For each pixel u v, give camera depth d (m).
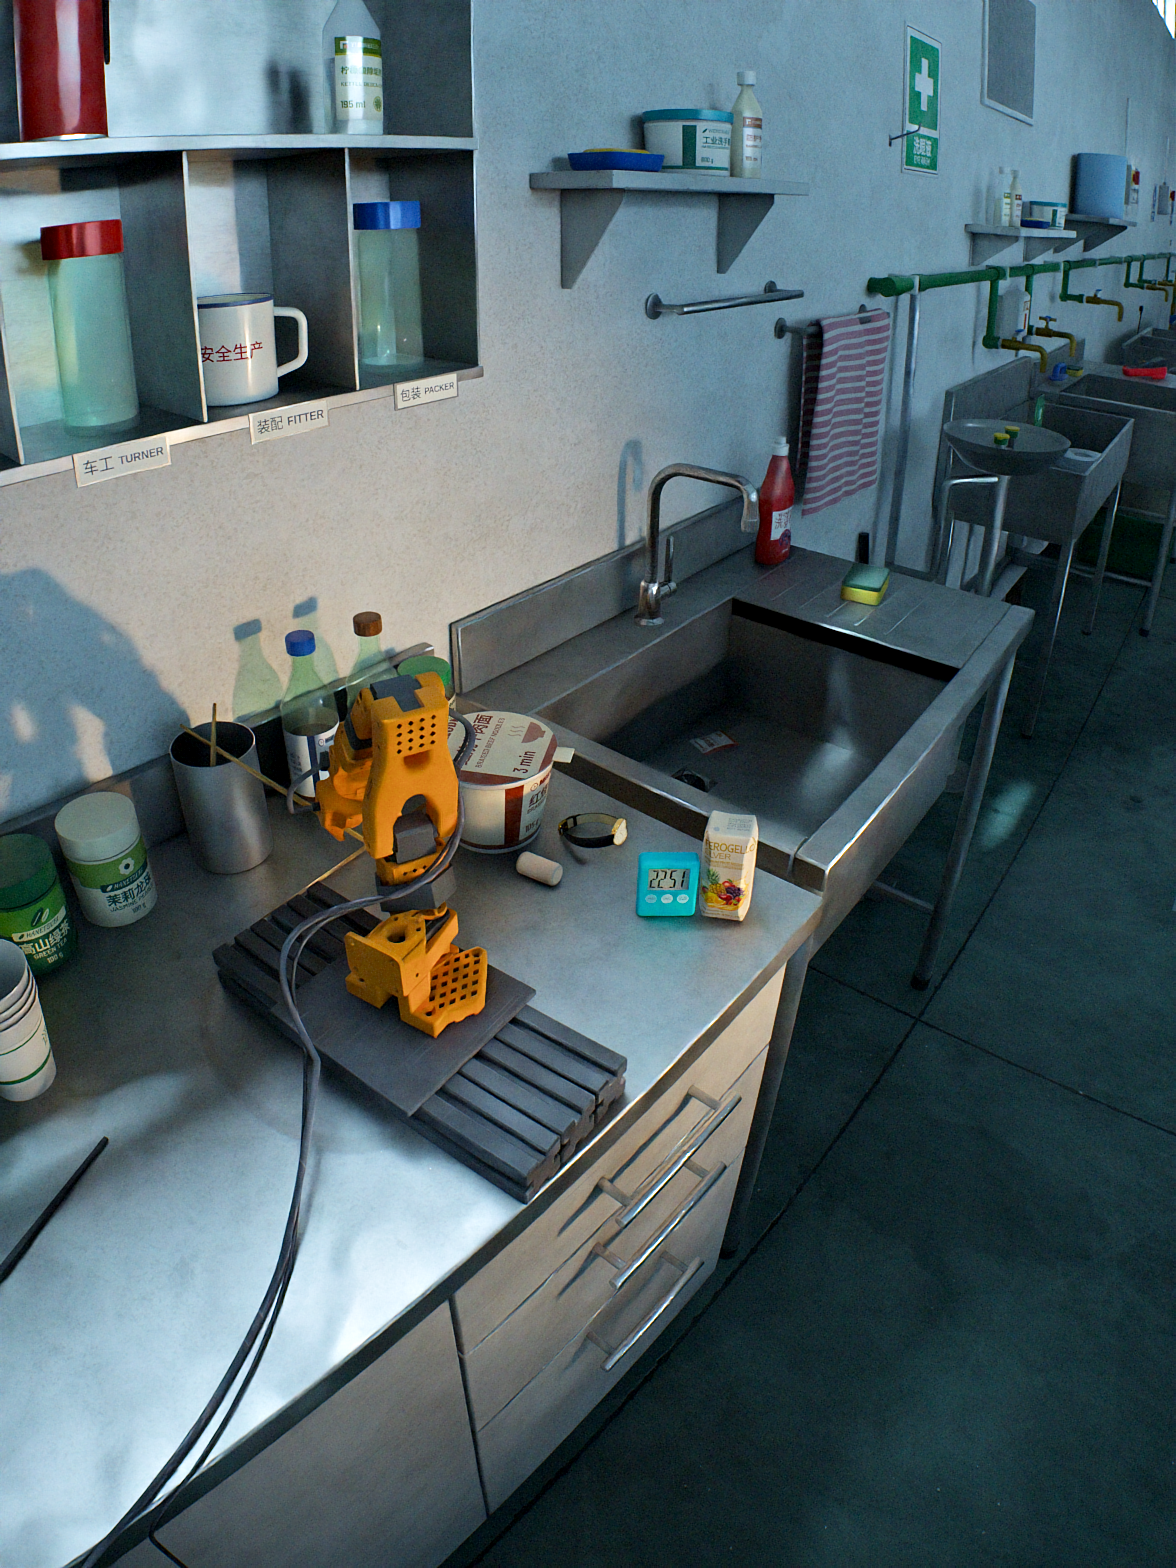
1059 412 3.000
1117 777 2.258
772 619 1.431
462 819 0.676
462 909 0.816
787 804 1.265
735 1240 1.136
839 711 1.382
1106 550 2.965
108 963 0.728
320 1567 0.508
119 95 0.714
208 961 0.741
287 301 0.863
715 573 1.565
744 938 0.769
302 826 0.931
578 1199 0.638
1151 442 2.884
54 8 0.568
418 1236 0.505
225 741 0.896
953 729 1.112
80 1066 0.618
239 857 0.850
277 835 0.915
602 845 0.887
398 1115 0.591
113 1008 0.679
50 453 0.636
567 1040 0.624
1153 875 1.873
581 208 1.131
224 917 0.795
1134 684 2.723
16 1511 0.311
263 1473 0.422
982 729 1.451
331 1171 0.551
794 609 1.421
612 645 1.322
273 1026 0.676
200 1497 0.352
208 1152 0.557
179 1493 0.339
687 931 0.781
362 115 0.797
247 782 0.840
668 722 1.417
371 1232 0.507
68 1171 0.527
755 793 1.294
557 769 1.131
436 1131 0.570
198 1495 0.351
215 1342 0.424
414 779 0.633
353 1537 0.533
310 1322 0.443
